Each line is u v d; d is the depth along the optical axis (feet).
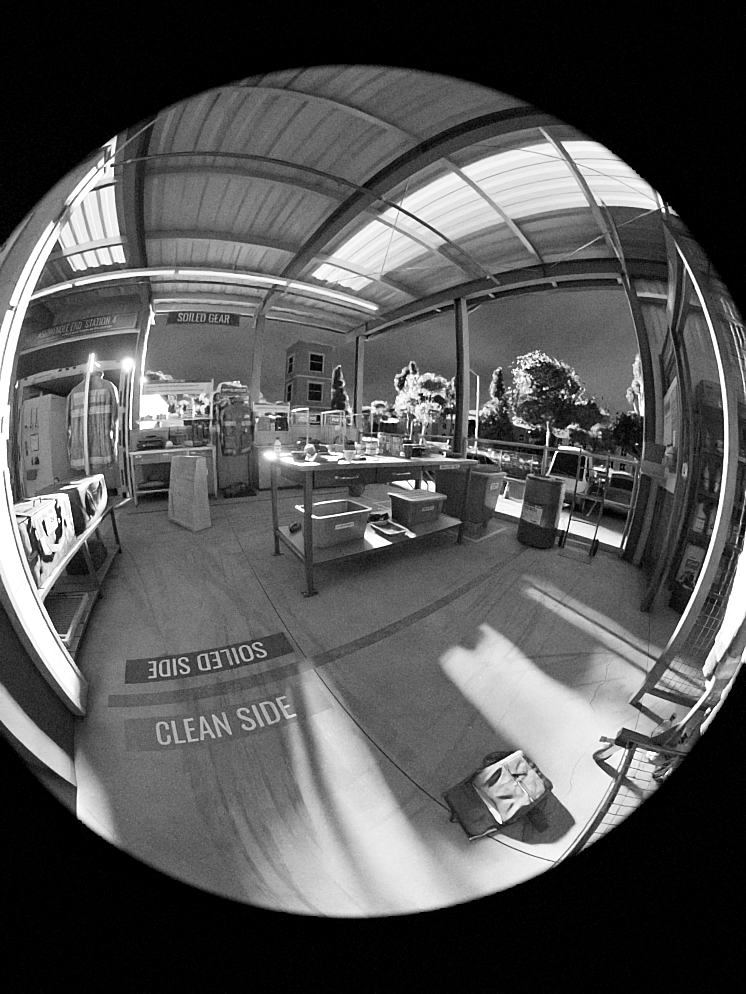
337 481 5.295
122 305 9.093
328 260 9.702
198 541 7.620
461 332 11.396
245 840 0.638
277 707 2.641
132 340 10.017
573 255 5.270
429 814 1.106
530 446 9.461
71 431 4.710
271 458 6.142
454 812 1.055
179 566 5.945
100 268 5.346
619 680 1.956
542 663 3.063
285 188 4.772
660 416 4.299
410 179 4.286
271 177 3.913
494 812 0.884
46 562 1.983
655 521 4.593
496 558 7.235
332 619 4.692
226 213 5.495
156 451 10.474
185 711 2.186
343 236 8.188
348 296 10.669
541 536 7.653
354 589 5.775
